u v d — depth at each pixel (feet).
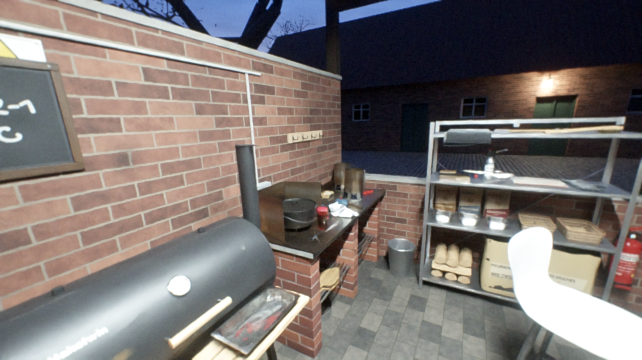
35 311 2.214
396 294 8.224
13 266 3.056
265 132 6.640
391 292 8.325
